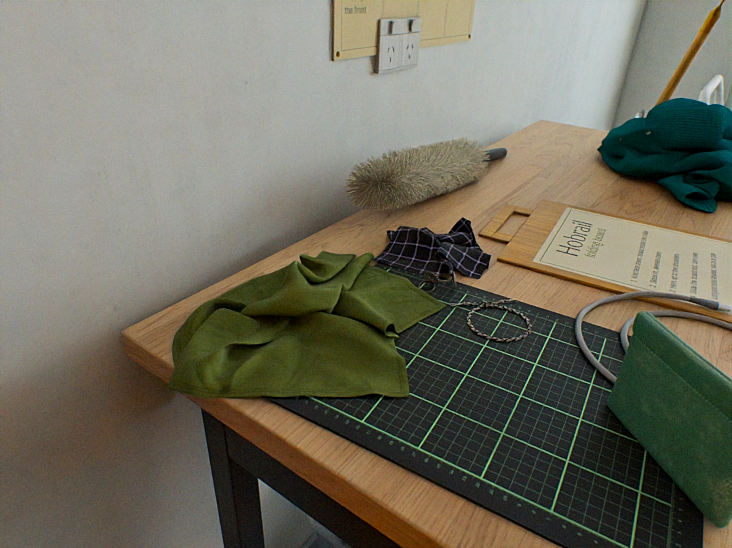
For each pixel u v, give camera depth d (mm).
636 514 351
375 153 868
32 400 512
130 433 629
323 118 732
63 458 563
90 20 444
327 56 698
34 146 440
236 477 605
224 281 597
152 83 508
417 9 826
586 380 468
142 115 510
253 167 653
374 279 605
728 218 819
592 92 1913
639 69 2256
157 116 524
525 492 363
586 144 1165
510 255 670
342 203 837
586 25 1591
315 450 391
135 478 660
